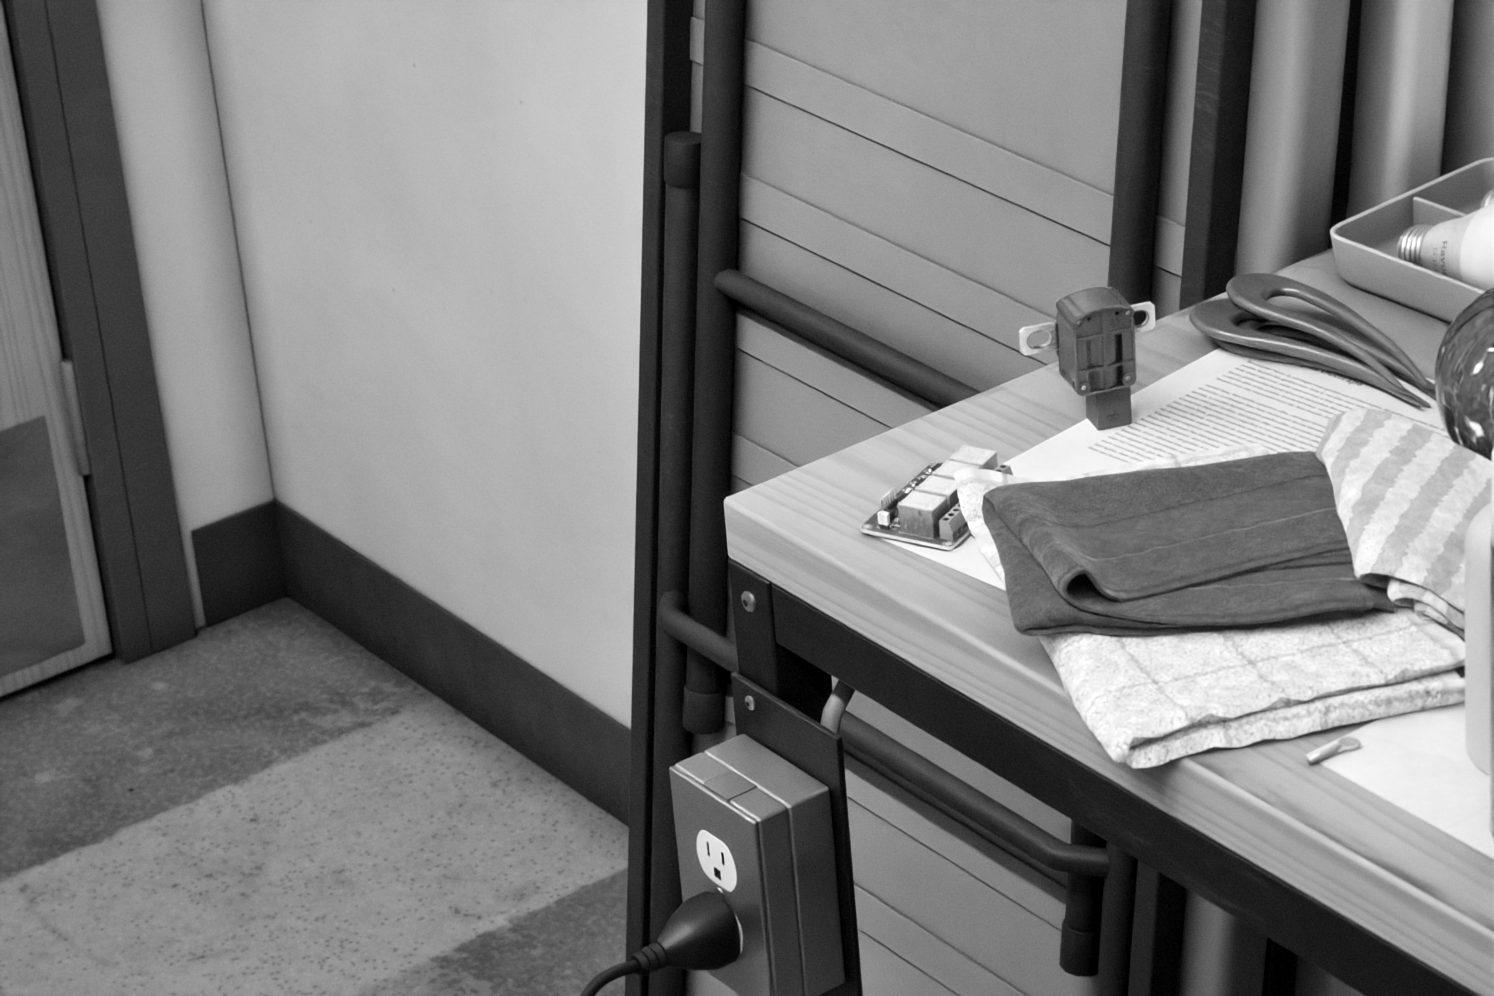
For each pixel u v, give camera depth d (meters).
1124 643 1.951
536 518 3.533
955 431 2.191
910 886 2.779
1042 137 2.511
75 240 3.704
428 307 3.563
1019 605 1.961
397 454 3.704
